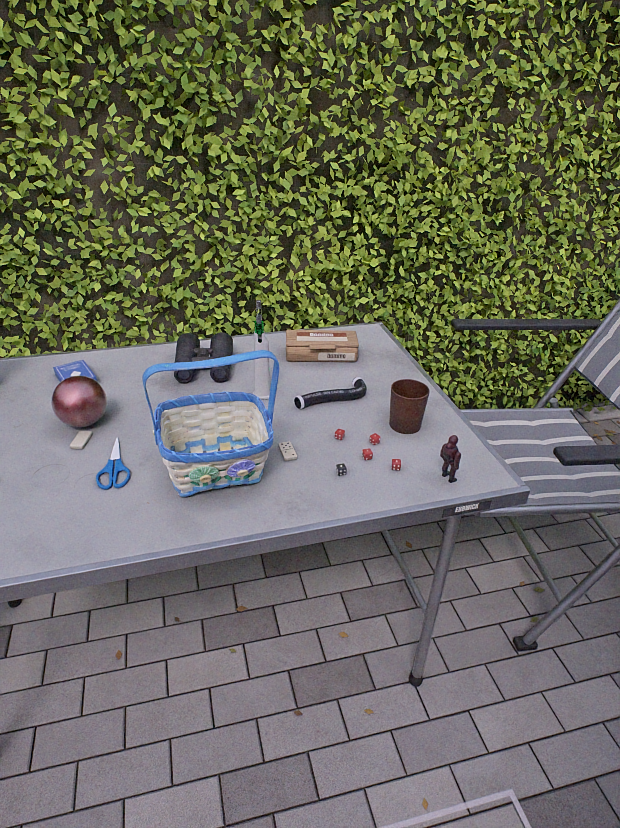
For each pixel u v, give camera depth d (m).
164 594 1.601
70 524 0.867
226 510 0.900
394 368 1.300
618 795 1.198
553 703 1.361
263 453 0.884
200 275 1.753
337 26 1.476
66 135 1.427
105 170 1.490
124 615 1.540
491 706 1.351
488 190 1.832
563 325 1.564
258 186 1.649
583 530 1.847
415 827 1.141
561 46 1.641
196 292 1.780
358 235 1.714
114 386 1.207
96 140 1.484
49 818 1.145
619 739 1.295
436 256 1.847
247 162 1.605
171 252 1.692
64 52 1.366
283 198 1.607
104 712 1.319
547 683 1.403
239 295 1.790
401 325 2.037
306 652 1.459
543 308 2.153
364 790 1.200
